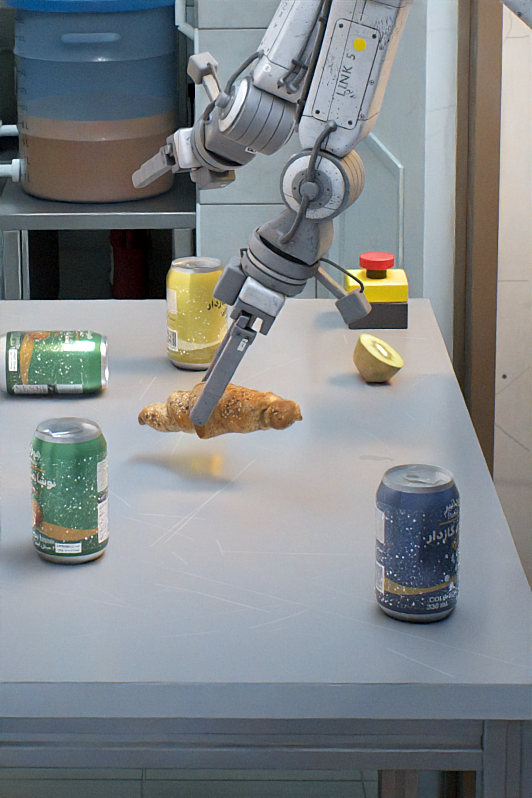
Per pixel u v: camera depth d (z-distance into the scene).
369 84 2.004
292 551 1.959
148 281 4.971
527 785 1.722
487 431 2.752
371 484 2.117
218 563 1.935
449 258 2.842
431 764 1.723
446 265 2.844
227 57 3.826
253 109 2.258
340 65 2.009
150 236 5.274
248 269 2.081
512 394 2.746
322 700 1.705
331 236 2.088
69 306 2.741
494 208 2.690
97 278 5.159
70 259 5.333
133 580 1.903
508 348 2.733
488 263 2.705
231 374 2.089
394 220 3.029
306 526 2.016
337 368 2.474
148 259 5.111
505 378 2.742
